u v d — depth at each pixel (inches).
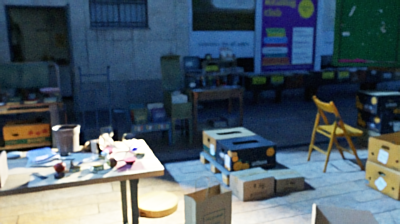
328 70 351.49
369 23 192.13
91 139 197.95
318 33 378.63
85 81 299.92
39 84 188.88
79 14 289.09
